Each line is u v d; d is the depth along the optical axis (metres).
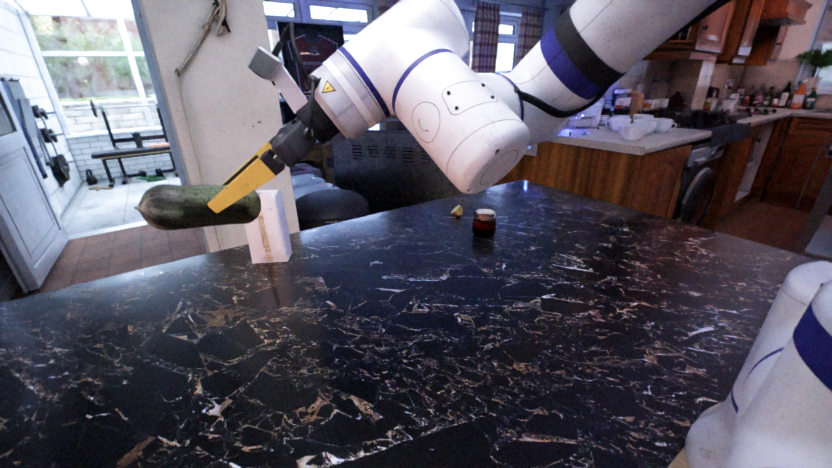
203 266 0.997
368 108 0.423
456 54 0.425
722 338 0.689
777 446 0.227
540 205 1.430
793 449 0.217
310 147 0.419
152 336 0.722
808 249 2.119
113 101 5.847
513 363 0.641
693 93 2.781
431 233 1.187
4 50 3.288
